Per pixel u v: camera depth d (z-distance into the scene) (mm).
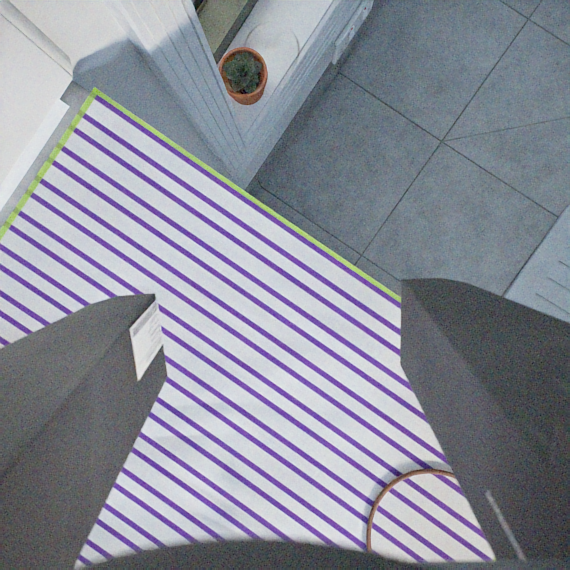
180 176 285
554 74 1021
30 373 86
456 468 88
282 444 287
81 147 287
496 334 89
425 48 1030
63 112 287
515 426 63
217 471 289
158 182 286
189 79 399
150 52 324
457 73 1028
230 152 638
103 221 288
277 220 283
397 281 1045
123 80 347
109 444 91
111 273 288
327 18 709
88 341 98
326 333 284
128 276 288
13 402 77
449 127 1032
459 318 97
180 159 285
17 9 234
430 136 1034
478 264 1037
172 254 286
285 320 285
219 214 285
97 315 112
